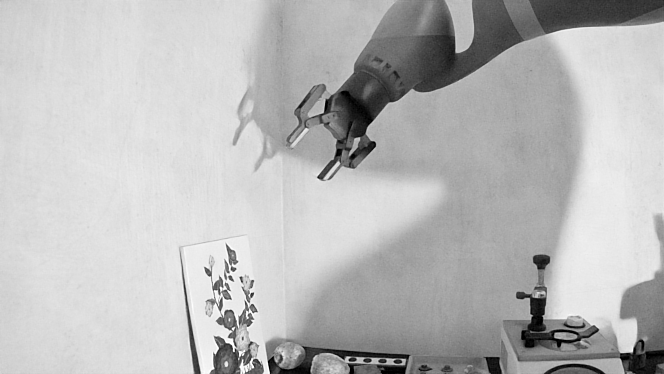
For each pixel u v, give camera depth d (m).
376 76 0.592
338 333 0.875
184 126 0.566
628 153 0.729
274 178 0.884
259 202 0.807
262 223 0.818
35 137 0.324
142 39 0.470
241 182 0.735
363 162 0.874
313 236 0.898
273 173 0.879
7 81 0.291
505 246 0.791
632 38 0.729
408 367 0.714
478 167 0.811
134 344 0.442
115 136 0.431
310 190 0.903
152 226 0.493
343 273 0.877
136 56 0.462
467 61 0.617
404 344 0.837
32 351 0.303
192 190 0.584
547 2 0.457
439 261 0.825
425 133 0.841
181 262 0.550
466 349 0.802
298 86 0.919
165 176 0.522
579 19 0.467
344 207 0.881
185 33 0.562
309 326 0.893
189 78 0.576
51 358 0.323
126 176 0.449
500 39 0.530
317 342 0.887
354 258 0.872
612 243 0.733
